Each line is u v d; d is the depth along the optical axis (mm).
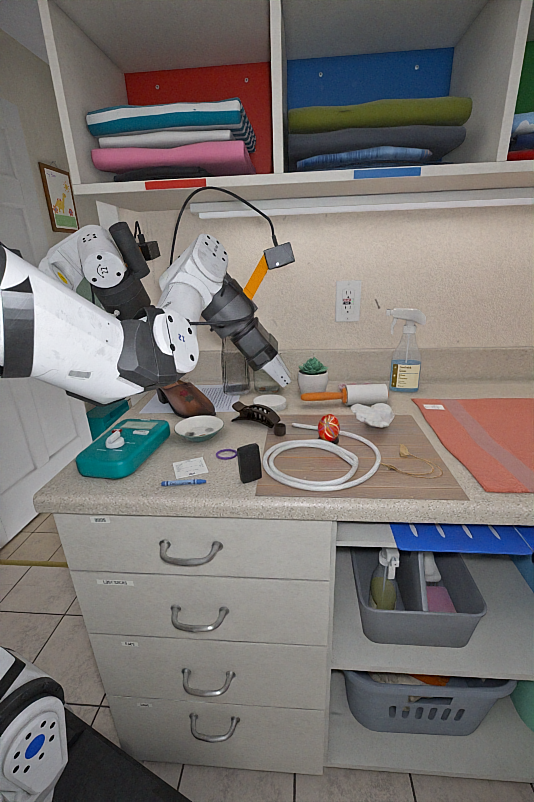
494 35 668
